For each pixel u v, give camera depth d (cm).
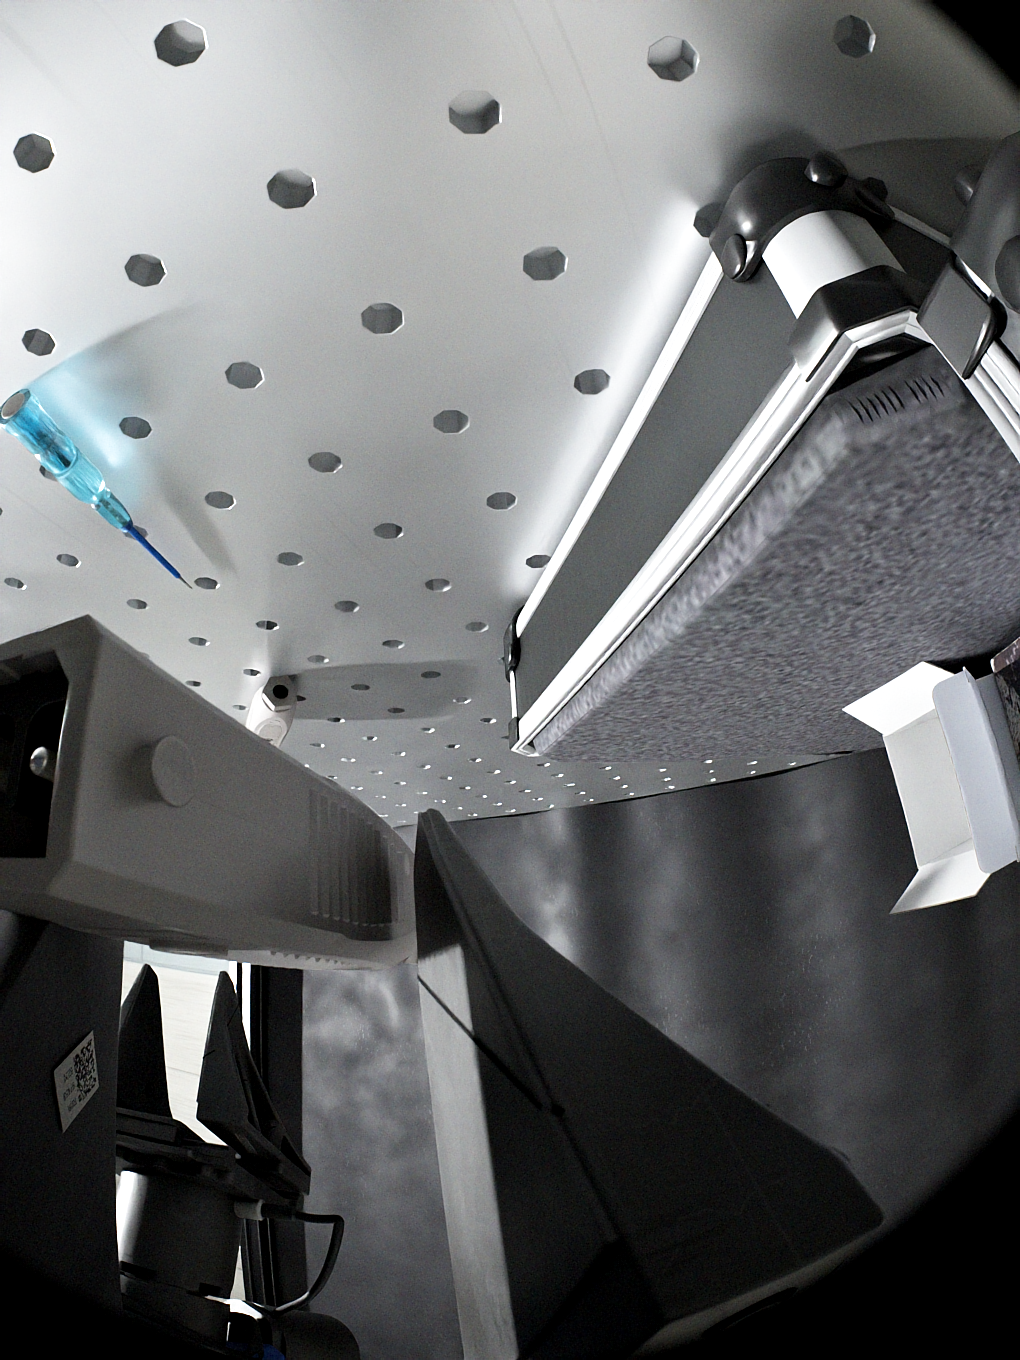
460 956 7.0
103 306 18.0
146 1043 25.7
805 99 11.9
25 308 17.6
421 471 25.9
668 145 13.9
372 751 59.1
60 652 5.5
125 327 18.9
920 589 17.1
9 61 10.3
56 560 30.7
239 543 30.0
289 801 7.7
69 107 12.0
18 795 5.3
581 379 22.6
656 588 19.5
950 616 18.8
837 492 13.3
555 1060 5.0
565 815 83.8
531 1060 5.1
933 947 56.7
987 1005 50.4
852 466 12.4
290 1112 80.3
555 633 28.7
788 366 12.7
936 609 18.3
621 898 77.7
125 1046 24.1
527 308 19.1
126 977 122.8
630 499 21.6
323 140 14.0
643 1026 5.4
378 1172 72.1
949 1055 49.3
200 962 117.8
